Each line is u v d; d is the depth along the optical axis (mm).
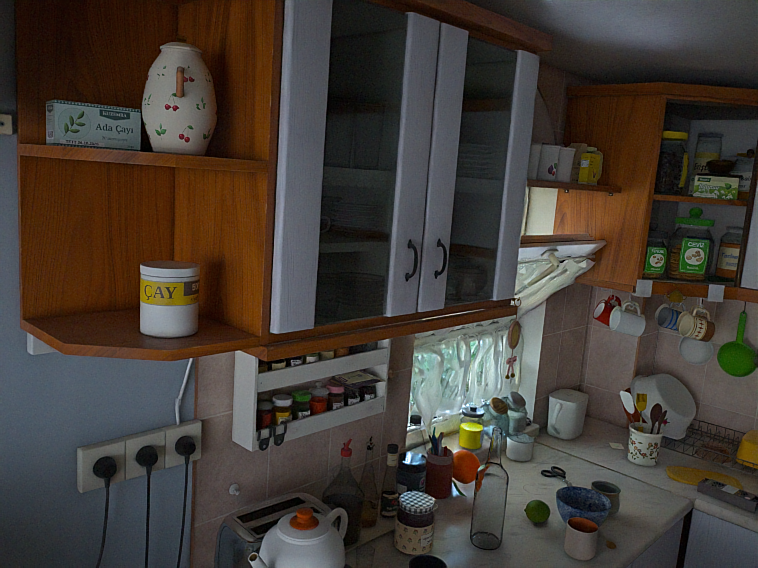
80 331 1073
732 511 2001
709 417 2602
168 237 1292
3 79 1054
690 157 2578
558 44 1870
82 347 1000
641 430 2351
